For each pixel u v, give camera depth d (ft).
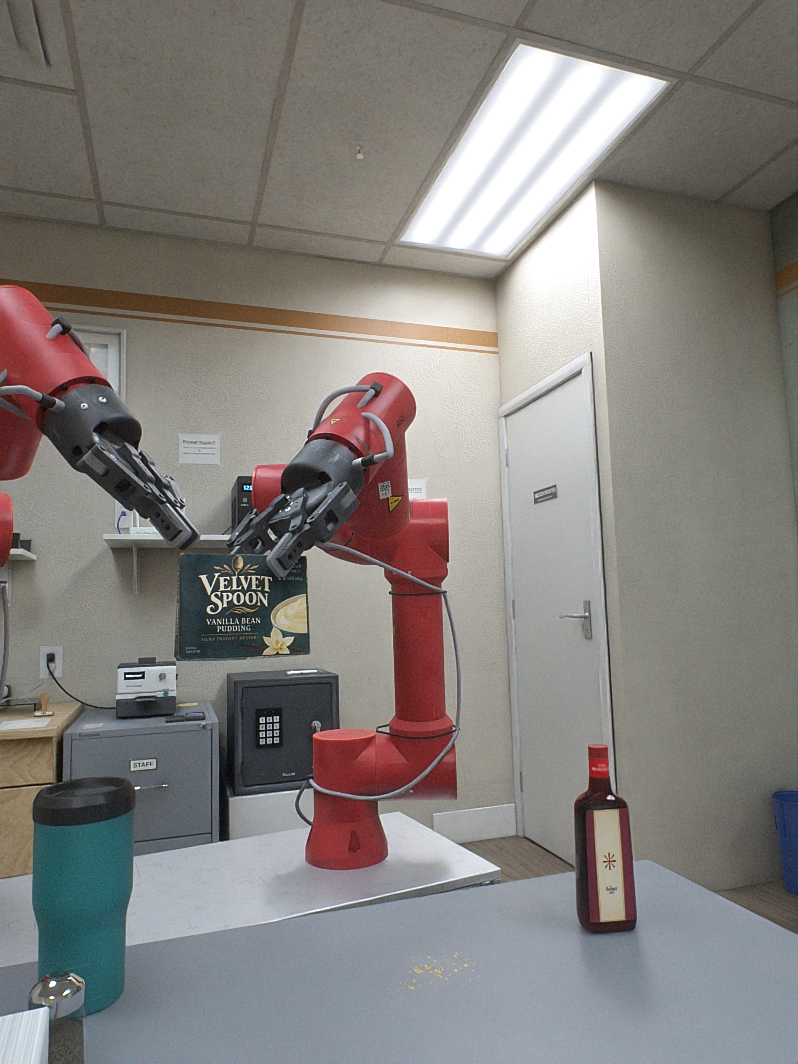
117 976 1.928
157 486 2.131
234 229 9.878
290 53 6.793
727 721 8.702
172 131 7.852
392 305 11.023
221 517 9.843
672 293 9.145
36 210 9.288
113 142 8.002
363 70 7.046
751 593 9.033
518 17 6.457
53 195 8.951
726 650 8.812
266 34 6.574
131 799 1.995
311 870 3.862
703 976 1.964
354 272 10.878
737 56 6.997
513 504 10.967
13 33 6.455
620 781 8.345
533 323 10.414
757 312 9.579
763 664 8.973
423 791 3.962
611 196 8.998
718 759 8.600
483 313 11.527
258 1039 1.732
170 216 9.511
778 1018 1.757
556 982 1.955
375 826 4.017
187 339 9.956
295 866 3.930
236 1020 1.816
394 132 7.973
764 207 9.715
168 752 7.415
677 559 8.723
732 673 8.804
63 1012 1.463
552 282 9.898
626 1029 1.729
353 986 1.964
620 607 8.386
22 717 7.674
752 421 9.345
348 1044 1.701
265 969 2.073
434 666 4.003
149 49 6.709
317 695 8.797
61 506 9.207
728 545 8.998
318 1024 1.788
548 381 9.862
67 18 6.325
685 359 9.098
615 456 8.593
